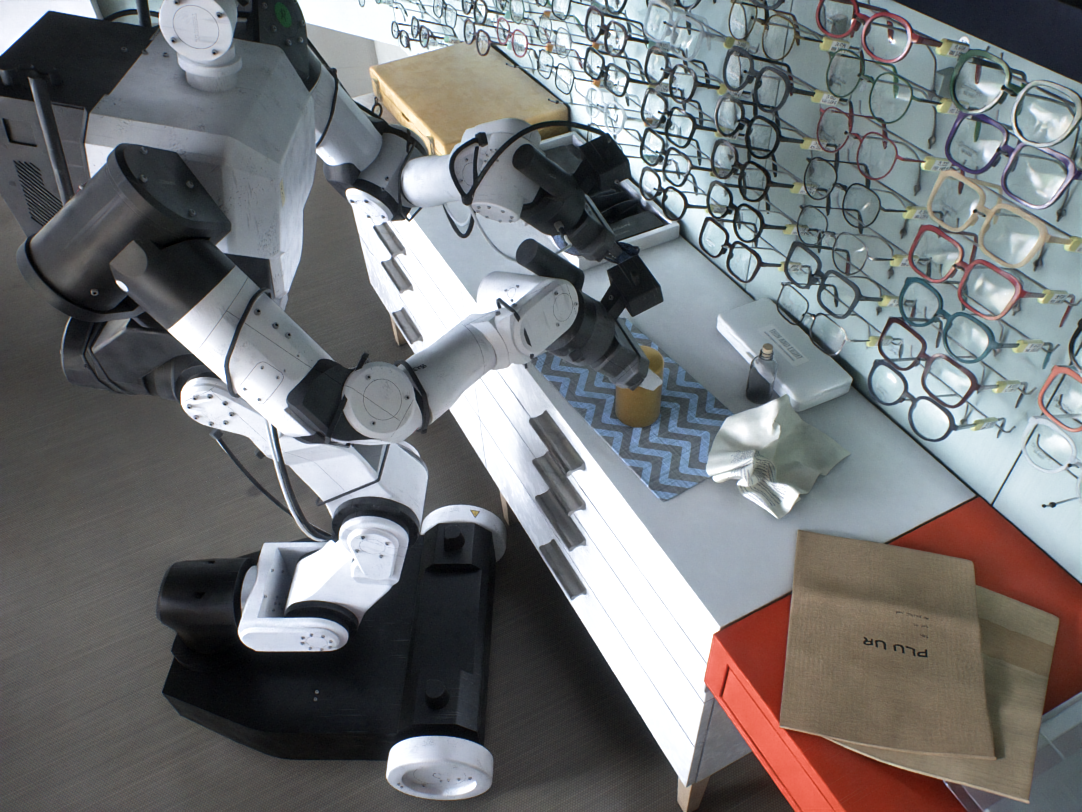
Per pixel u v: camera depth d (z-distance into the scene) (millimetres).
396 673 1657
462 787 1623
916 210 965
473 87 1915
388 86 1943
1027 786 835
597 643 1602
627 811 1619
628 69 1534
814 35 1055
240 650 1687
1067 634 1001
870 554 1083
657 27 1189
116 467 2302
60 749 1762
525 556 2033
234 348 791
